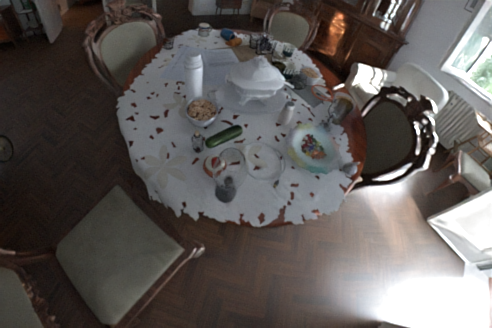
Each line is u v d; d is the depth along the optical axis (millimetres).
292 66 1008
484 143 1326
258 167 588
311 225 1062
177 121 655
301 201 514
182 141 595
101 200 544
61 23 2235
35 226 554
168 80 820
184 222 921
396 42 2184
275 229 1009
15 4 1511
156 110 667
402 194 1334
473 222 788
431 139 561
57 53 1740
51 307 347
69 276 303
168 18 3278
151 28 1033
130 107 638
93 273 333
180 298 584
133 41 919
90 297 283
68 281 305
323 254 903
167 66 900
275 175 575
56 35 1987
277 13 1731
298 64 1228
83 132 1142
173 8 3785
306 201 516
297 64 1225
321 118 851
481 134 1441
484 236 708
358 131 830
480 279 670
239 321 553
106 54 776
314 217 476
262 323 558
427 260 843
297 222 457
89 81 1571
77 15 2698
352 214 1156
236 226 981
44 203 663
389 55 2339
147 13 978
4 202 545
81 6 3076
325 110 906
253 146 652
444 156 1837
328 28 2938
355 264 852
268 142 681
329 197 537
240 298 647
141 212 580
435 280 720
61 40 1972
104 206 519
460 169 1129
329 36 2959
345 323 569
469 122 1626
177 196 443
